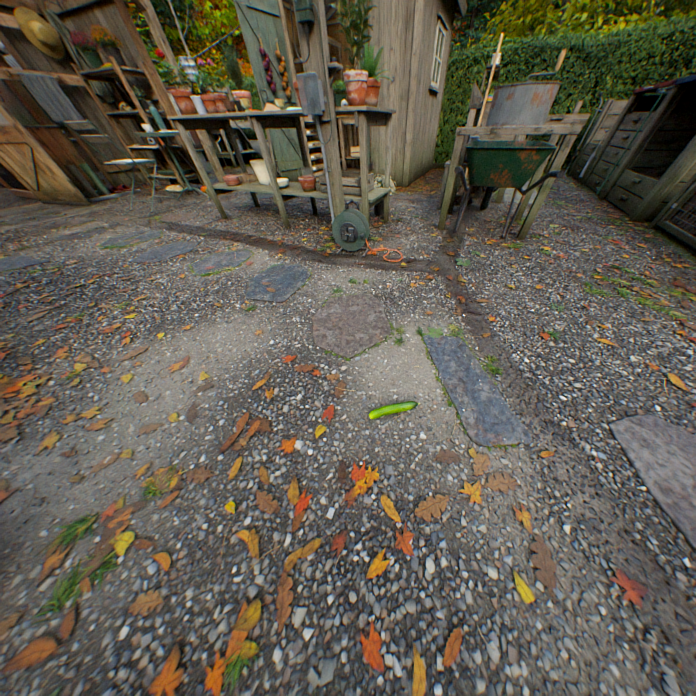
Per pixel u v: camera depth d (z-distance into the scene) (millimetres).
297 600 448
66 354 942
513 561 481
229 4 7271
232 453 652
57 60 2719
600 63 3256
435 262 1532
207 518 544
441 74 3479
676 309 1112
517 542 503
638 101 2630
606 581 458
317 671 389
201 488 589
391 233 1951
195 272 1469
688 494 558
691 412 717
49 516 549
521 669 387
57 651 404
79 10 2452
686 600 439
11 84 2573
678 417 707
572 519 533
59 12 2514
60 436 695
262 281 1367
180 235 1998
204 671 391
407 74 2568
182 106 1735
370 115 1430
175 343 991
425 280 1356
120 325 1078
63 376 855
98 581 467
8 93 2576
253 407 759
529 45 3409
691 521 520
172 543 510
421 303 1187
